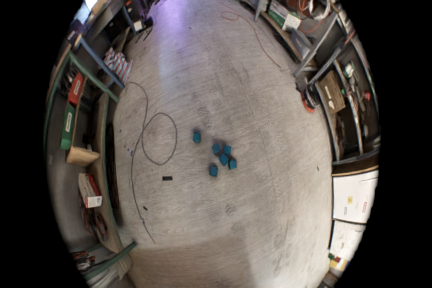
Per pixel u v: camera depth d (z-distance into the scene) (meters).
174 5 1.214
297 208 0.584
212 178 0.658
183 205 0.627
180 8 1.146
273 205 0.607
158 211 0.617
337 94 0.436
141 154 0.694
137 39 1.021
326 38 0.384
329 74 0.467
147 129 0.729
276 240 0.547
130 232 0.568
